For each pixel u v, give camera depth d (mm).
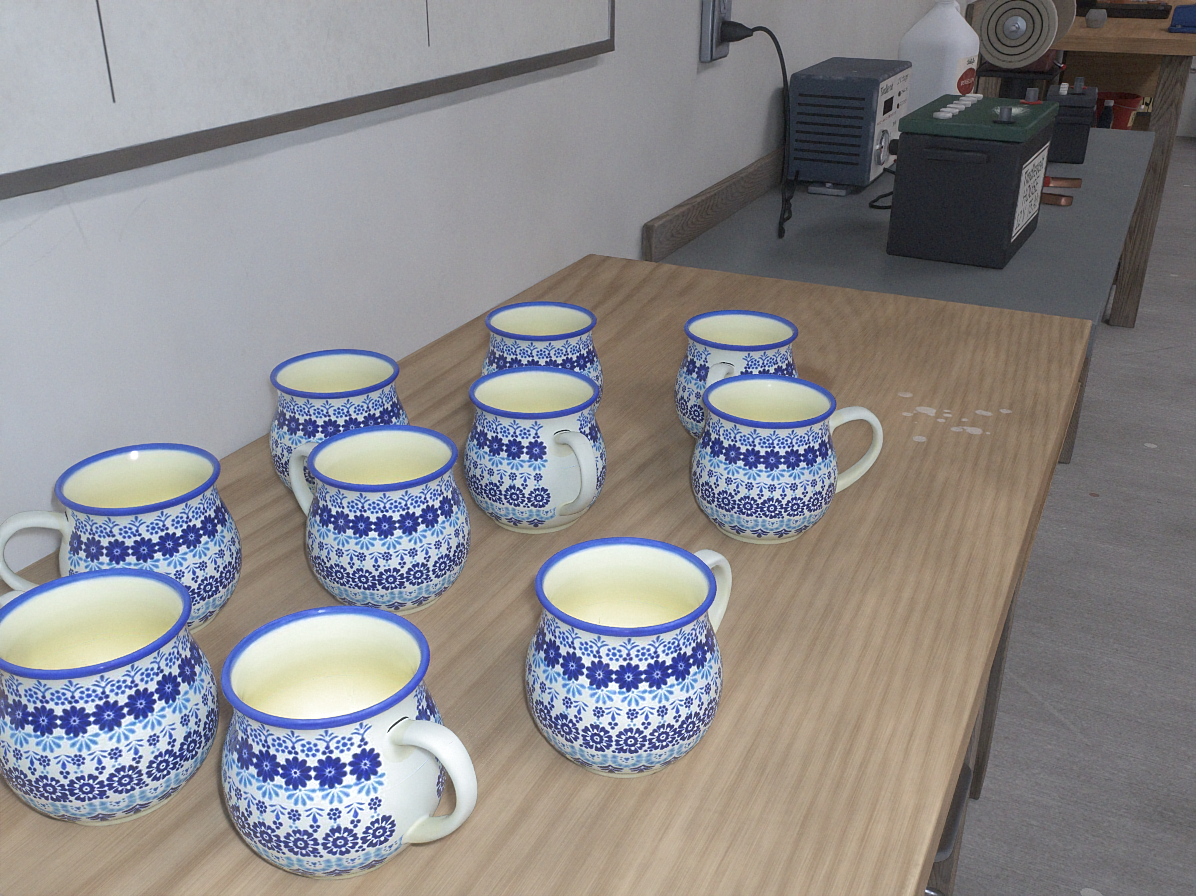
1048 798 1882
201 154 913
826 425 837
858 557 846
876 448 872
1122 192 2170
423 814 558
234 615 773
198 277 934
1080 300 1588
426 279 1230
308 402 857
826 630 762
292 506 911
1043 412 1088
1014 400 1114
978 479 962
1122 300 3918
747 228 1927
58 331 823
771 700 695
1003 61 3110
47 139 766
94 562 704
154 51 831
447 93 1202
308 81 981
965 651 742
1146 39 3586
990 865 1751
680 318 1325
